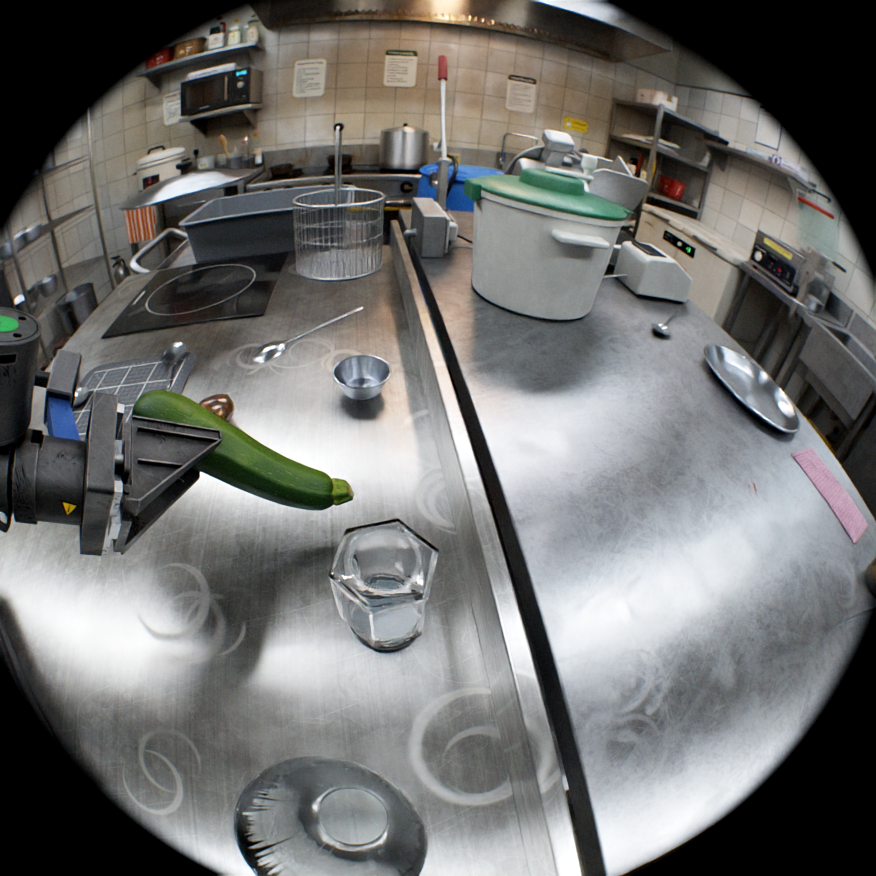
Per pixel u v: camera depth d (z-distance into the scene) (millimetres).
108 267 1898
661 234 2120
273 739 234
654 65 1874
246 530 363
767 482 451
